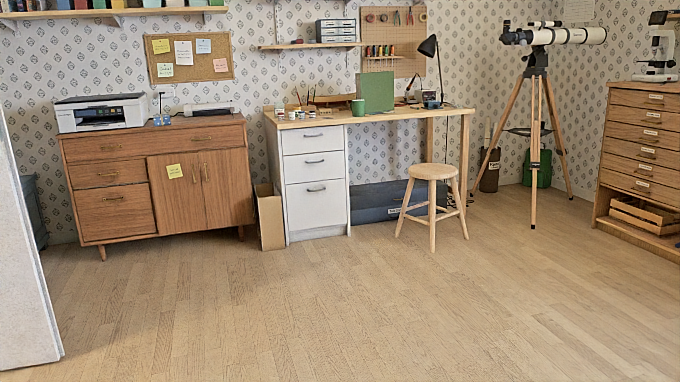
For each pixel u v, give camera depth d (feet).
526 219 10.189
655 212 9.261
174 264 8.646
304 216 9.218
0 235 5.270
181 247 9.404
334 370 5.620
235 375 5.589
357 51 10.552
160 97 9.322
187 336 6.404
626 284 7.292
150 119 9.265
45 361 5.829
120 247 9.507
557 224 9.838
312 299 7.259
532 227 9.585
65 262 8.880
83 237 8.476
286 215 9.102
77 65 9.002
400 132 11.422
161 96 9.536
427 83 11.268
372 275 7.955
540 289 7.271
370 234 9.710
